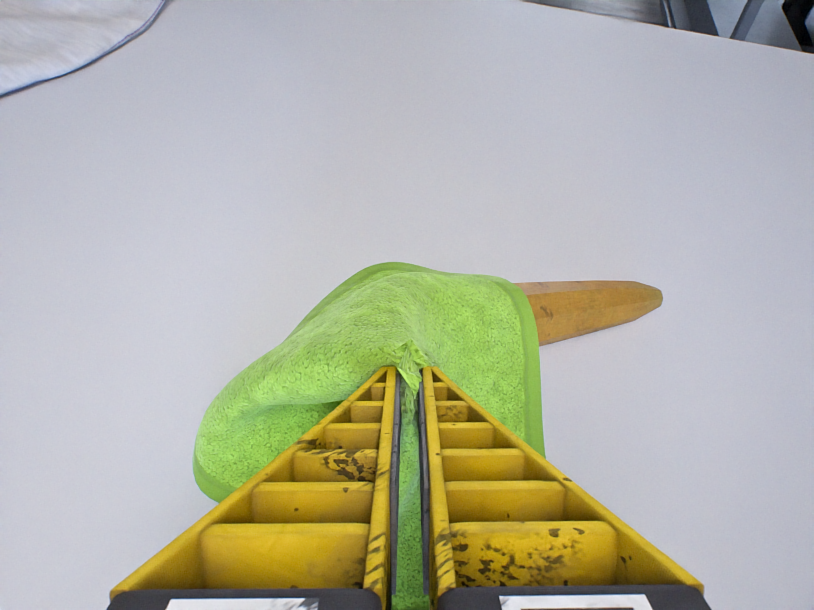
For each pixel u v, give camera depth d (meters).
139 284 0.254
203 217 0.280
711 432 0.230
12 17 0.343
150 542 0.192
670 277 0.277
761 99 0.373
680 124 0.351
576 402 0.234
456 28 0.399
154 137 0.312
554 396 0.235
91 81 0.337
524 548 0.091
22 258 0.258
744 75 0.389
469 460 0.115
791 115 0.365
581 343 0.251
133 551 0.190
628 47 0.400
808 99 0.377
